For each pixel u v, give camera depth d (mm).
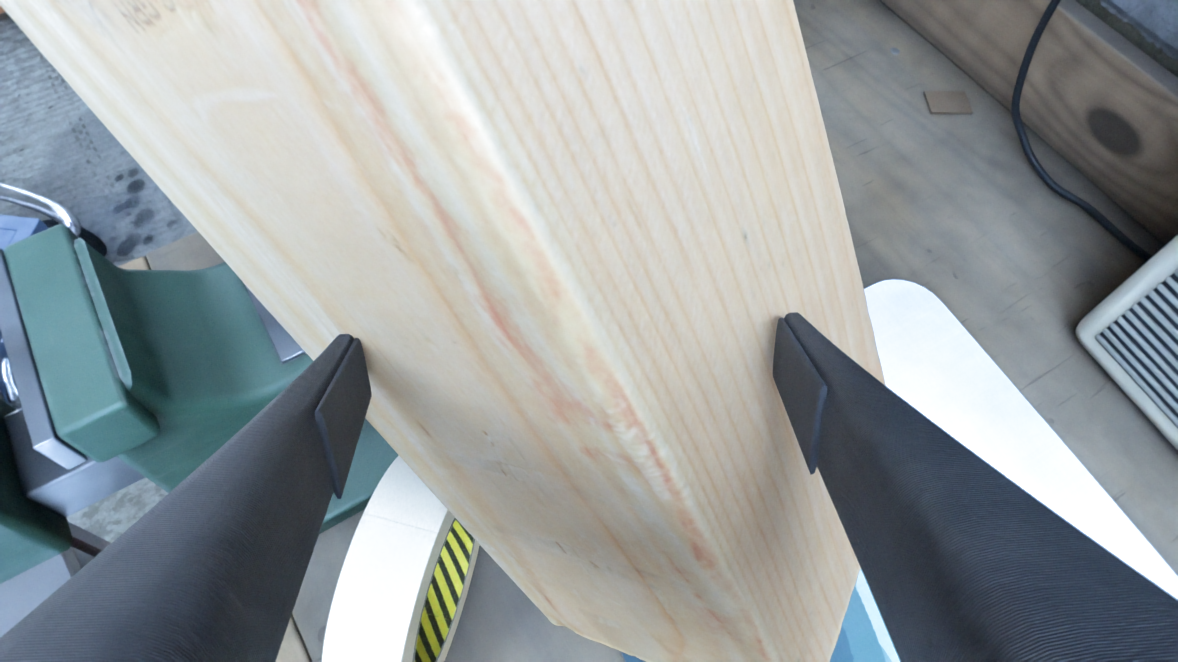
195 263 476
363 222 110
